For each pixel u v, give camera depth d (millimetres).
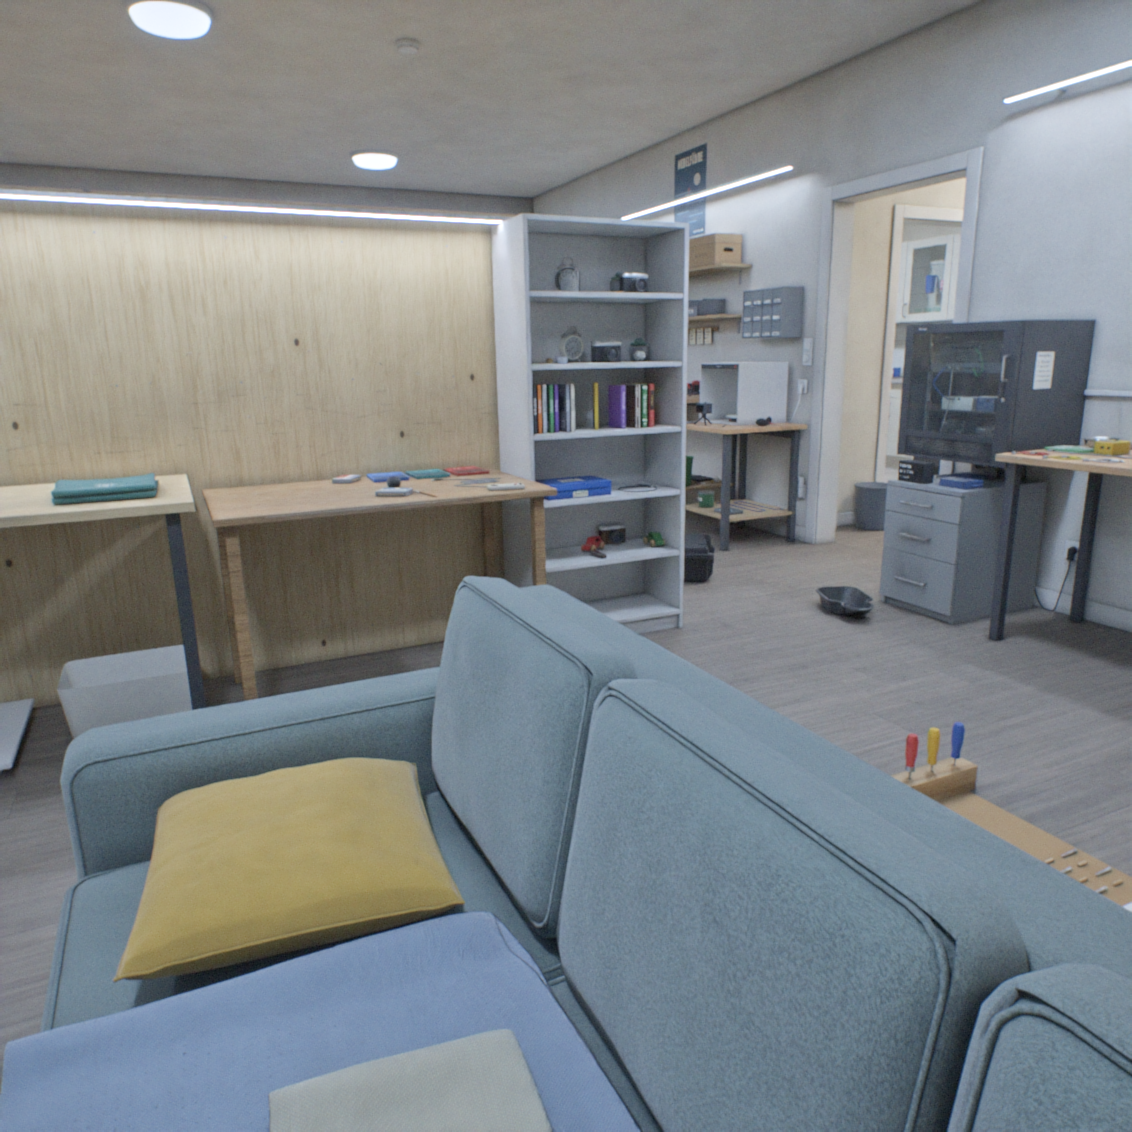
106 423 2939
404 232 3232
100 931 1183
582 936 956
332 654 3465
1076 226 3634
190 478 3092
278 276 3075
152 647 3160
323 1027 961
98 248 2820
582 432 3386
